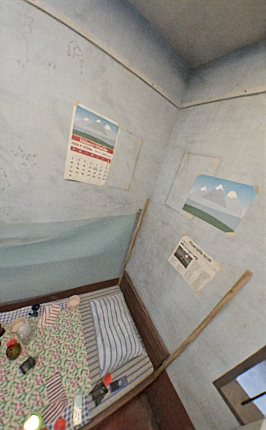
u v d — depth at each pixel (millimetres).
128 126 831
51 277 1092
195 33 604
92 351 923
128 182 1027
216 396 618
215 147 706
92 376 806
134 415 971
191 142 839
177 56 763
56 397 675
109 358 856
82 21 516
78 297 1182
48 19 467
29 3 419
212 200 708
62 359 832
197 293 755
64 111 646
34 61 512
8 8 400
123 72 682
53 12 456
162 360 895
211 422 620
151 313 1097
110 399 738
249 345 531
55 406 643
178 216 906
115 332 1005
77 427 603
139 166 1007
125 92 733
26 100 560
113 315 1119
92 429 846
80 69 596
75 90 626
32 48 490
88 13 511
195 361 735
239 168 606
